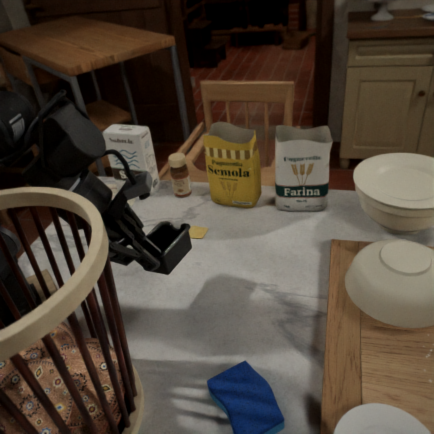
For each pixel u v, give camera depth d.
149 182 0.566
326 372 0.568
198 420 0.556
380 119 2.381
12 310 0.568
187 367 0.623
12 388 0.473
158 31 2.729
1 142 0.491
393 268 0.623
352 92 2.328
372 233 0.826
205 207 0.955
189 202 0.978
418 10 2.309
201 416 0.560
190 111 3.262
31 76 1.996
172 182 0.977
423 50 2.115
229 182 0.903
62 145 0.491
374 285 0.627
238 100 1.436
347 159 2.609
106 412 0.472
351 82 2.297
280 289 0.730
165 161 2.975
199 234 0.874
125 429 0.538
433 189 0.772
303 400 0.564
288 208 0.902
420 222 0.742
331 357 0.586
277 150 0.834
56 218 0.511
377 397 0.533
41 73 2.041
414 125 2.352
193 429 0.547
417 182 0.796
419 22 2.104
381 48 2.161
